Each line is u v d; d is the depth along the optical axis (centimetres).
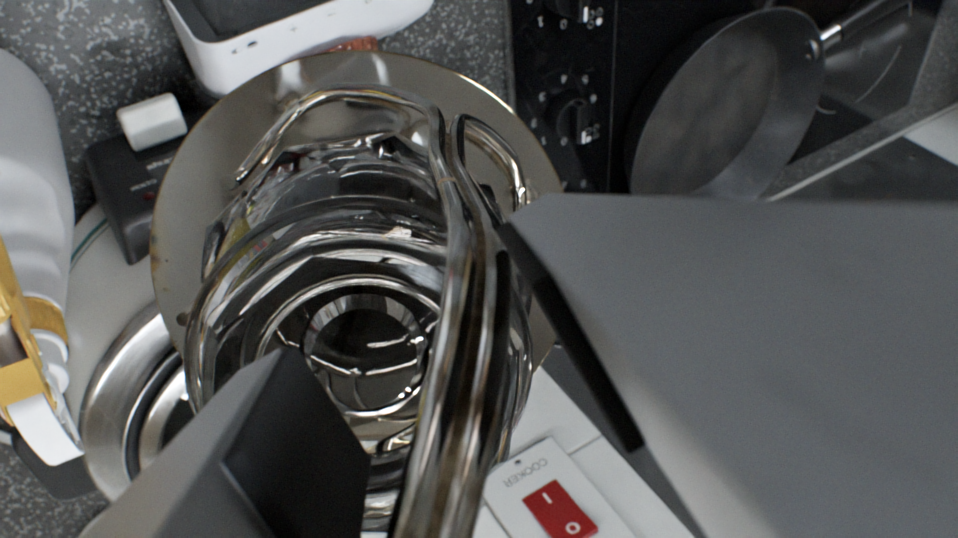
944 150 102.9
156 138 46.7
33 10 44.7
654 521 69.2
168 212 26.0
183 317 22.3
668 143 79.4
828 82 89.0
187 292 26.8
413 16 50.0
